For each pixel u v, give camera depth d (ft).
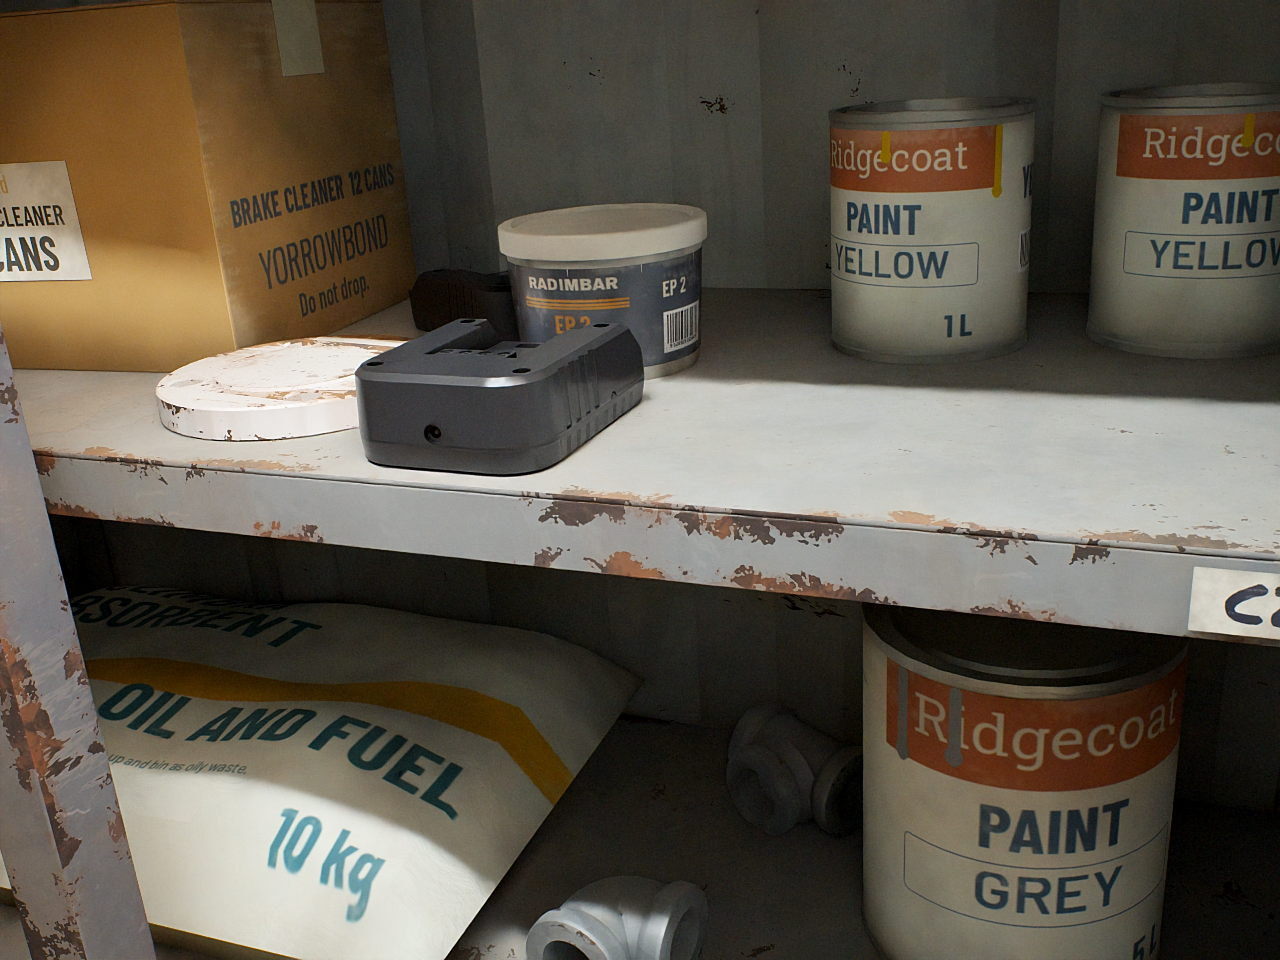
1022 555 1.467
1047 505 1.530
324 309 2.678
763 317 2.600
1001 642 2.258
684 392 2.105
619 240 2.070
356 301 2.801
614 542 1.674
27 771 1.810
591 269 2.095
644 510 1.639
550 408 1.750
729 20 2.847
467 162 3.147
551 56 2.919
